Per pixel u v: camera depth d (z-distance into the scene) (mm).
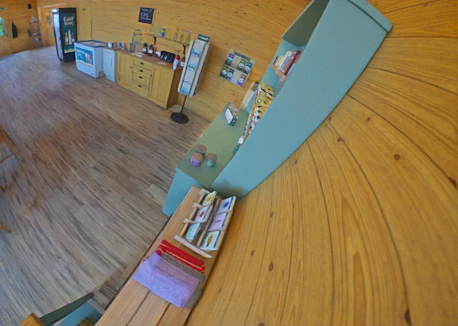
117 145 2064
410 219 61
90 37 3302
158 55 2680
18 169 1298
